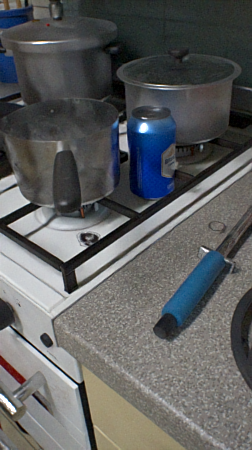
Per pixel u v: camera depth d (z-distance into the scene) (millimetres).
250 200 543
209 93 604
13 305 510
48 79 763
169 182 584
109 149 502
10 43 738
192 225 504
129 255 491
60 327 387
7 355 617
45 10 1087
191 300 377
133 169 576
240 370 321
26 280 464
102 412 473
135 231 541
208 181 638
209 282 401
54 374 505
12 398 508
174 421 314
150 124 532
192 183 567
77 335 375
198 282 392
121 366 346
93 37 731
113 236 475
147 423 401
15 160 499
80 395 519
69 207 317
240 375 334
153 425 393
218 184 629
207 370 339
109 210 585
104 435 507
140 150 550
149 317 388
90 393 471
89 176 497
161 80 602
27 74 775
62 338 394
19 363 592
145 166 561
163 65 646
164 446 399
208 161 692
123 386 349
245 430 297
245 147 650
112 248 515
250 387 310
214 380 331
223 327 374
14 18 944
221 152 717
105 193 527
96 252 462
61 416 570
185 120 618
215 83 590
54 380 516
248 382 311
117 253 506
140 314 391
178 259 453
